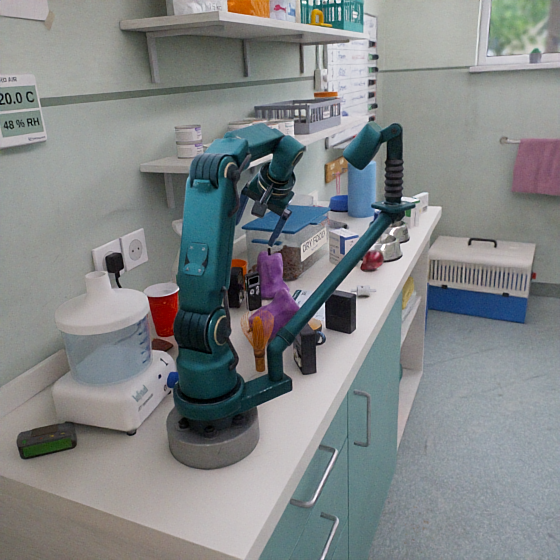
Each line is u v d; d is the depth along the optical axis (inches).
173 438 31.87
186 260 30.31
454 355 110.95
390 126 35.53
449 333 120.07
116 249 47.16
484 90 125.56
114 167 46.49
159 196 52.88
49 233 40.57
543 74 119.79
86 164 43.40
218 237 29.62
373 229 36.84
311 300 34.55
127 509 28.99
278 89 76.36
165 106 52.35
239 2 51.96
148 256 52.18
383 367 58.26
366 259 60.51
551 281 134.34
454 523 70.49
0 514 34.48
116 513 28.76
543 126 123.30
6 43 35.67
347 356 43.26
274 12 59.73
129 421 34.11
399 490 76.44
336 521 39.78
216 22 43.23
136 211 49.83
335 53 96.18
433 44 126.52
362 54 112.21
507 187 130.85
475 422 90.02
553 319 123.99
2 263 37.00
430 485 77.06
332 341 45.76
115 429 34.86
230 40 62.68
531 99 122.39
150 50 48.90
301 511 36.02
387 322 57.86
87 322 32.75
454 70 126.62
